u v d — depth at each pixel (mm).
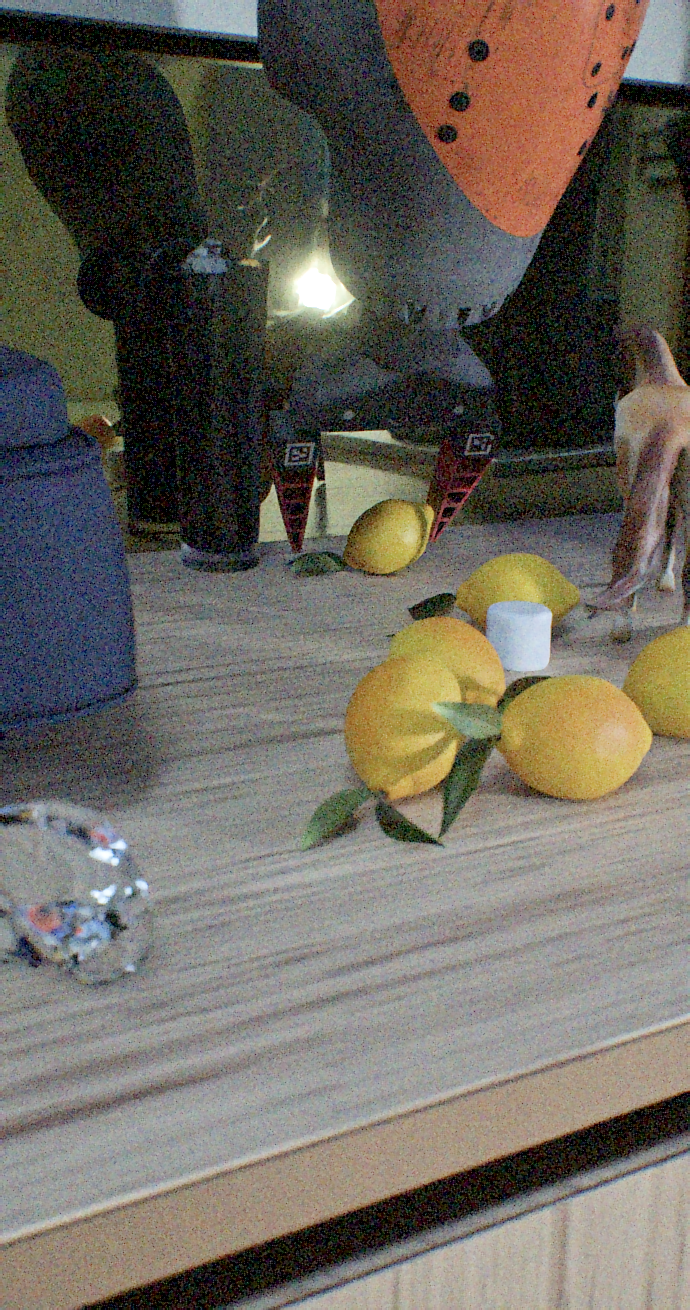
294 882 373
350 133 533
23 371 386
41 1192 245
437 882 375
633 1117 371
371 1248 322
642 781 454
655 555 551
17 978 320
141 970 324
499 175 526
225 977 322
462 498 753
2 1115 267
